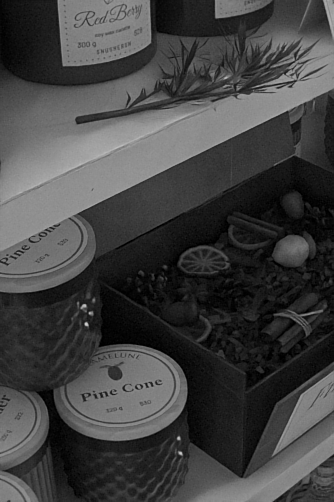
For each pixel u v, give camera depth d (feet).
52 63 1.757
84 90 1.768
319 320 2.612
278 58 1.789
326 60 1.881
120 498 2.285
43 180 1.526
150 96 1.742
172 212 2.807
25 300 2.092
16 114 1.703
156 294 2.675
